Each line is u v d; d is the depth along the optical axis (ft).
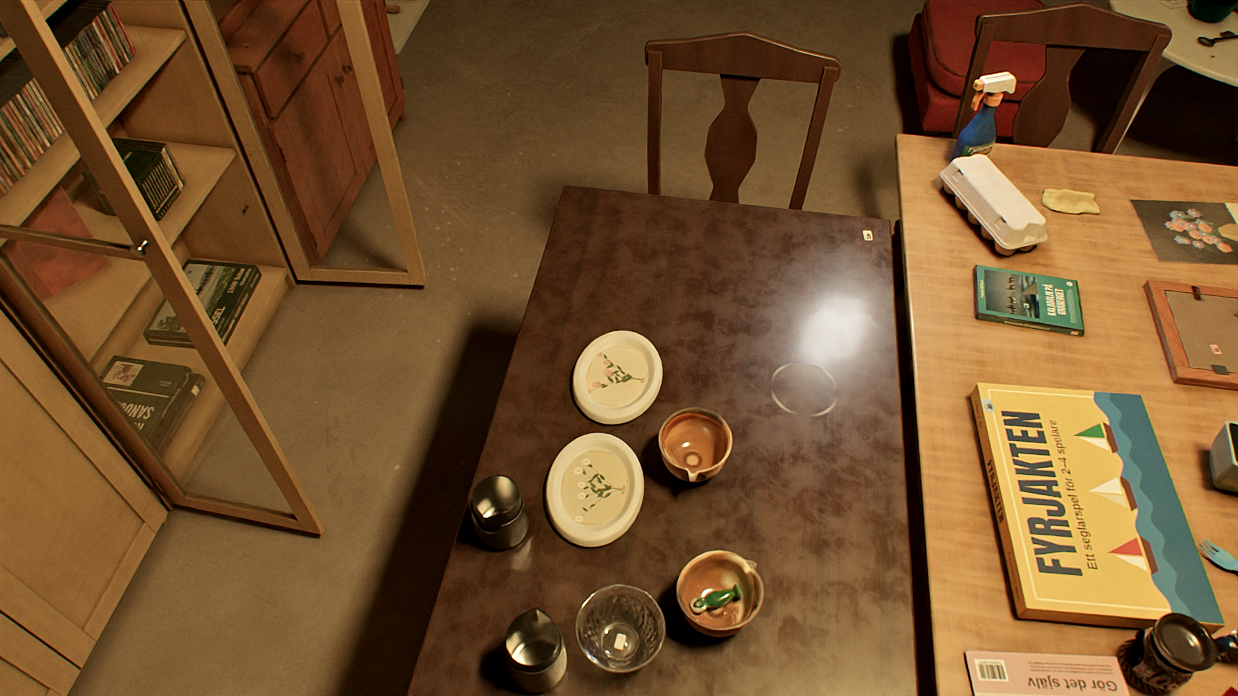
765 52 6.172
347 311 8.646
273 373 8.143
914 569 6.884
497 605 4.129
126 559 6.590
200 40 6.666
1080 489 4.335
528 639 4.016
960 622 4.044
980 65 6.717
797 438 4.740
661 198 6.014
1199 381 4.895
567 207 5.953
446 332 8.470
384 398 7.957
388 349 8.331
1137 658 3.878
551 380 4.994
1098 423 4.591
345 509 7.223
